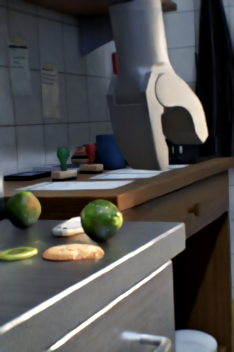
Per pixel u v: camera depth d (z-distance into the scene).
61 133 1.872
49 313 0.533
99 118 2.126
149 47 0.770
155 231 0.837
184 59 2.715
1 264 0.683
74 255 0.685
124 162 1.698
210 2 2.593
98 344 0.643
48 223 0.950
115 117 0.819
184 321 2.049
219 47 2.607
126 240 0.785
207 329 2.022
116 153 1.676
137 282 0.726
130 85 0.785
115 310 0.685
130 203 1.139
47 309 0.529
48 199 1.140
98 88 2.119
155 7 0.770
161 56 0.780
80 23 1.984
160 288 0.824
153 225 0.886
